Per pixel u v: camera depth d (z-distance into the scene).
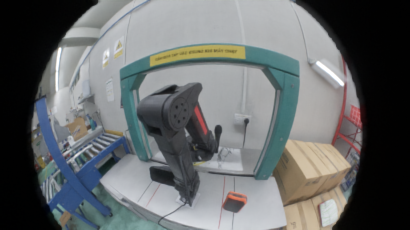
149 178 0.451
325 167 0.210
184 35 0.478
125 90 0.371
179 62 0.275
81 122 0.781
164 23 0.429
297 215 0.219
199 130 0.272
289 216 0.244
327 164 0.217
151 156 0.603
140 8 0.301
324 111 0.363
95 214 0.501
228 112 0.683
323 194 0.198
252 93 0.575
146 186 0.403
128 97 0.384
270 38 0.329
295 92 0.207
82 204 0.490
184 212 0.303
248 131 0.703
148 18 0.394
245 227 0.219
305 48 0.221
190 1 0.277
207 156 0.408
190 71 0.612
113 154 1.317
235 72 0.543
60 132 0.298
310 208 0.197
